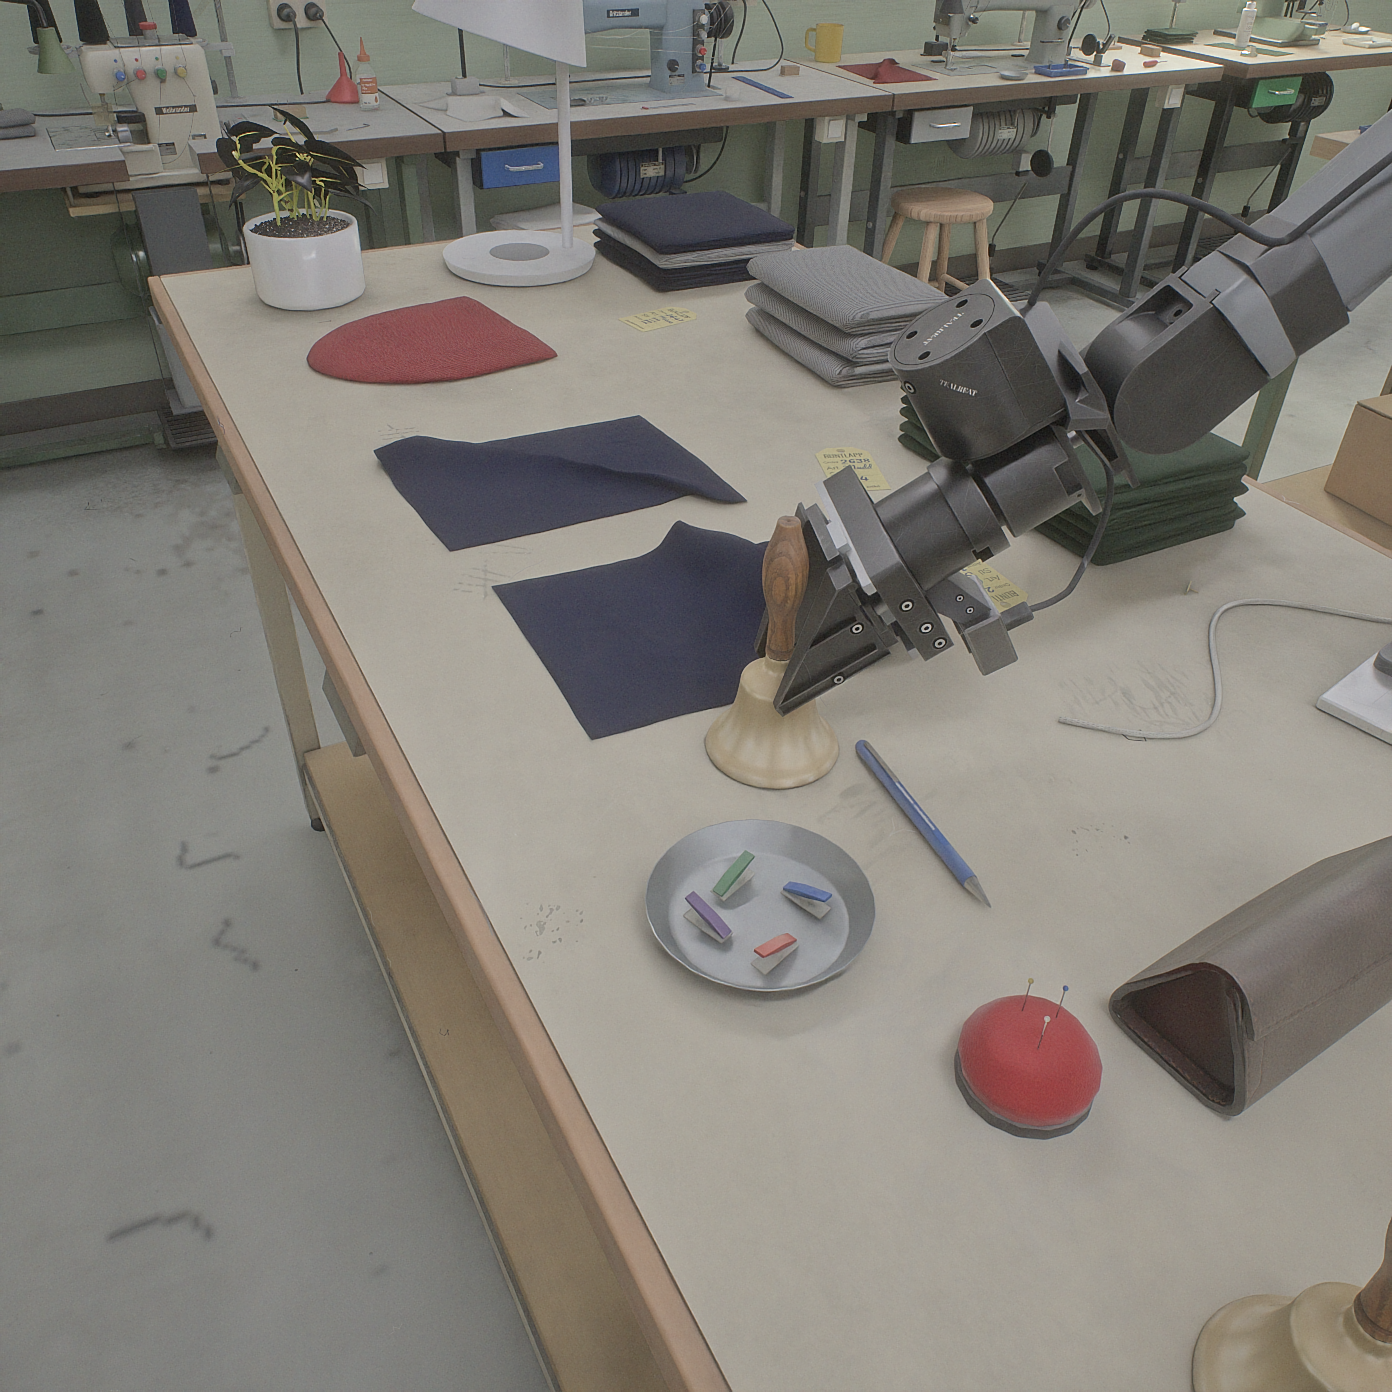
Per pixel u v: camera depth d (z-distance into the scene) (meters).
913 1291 0.469
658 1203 0.496
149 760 2.057
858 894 0.627
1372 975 0.555
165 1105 1.518
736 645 0.823
